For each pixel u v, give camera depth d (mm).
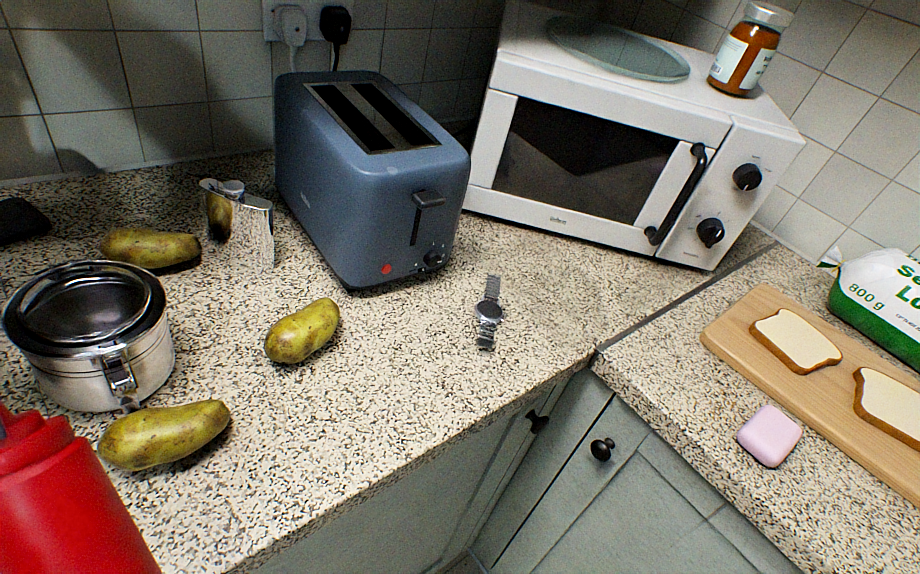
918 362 835
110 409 500
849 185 956
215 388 551
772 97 1003
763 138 739
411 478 671
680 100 748
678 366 735
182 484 475
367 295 698
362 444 543
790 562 624
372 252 635
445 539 1058
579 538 937
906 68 854
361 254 632
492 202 854
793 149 746
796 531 586
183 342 582
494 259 815
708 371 742
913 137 872
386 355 633
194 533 449
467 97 1118
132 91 715
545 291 787
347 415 563
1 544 261
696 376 729
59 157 714
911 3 829
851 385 759
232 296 645
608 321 770
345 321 657
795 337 790
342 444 538
